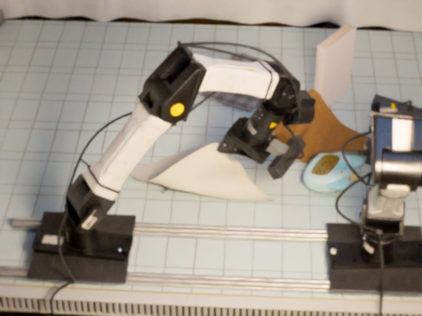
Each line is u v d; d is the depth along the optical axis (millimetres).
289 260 2081
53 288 2023
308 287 2000
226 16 2800
